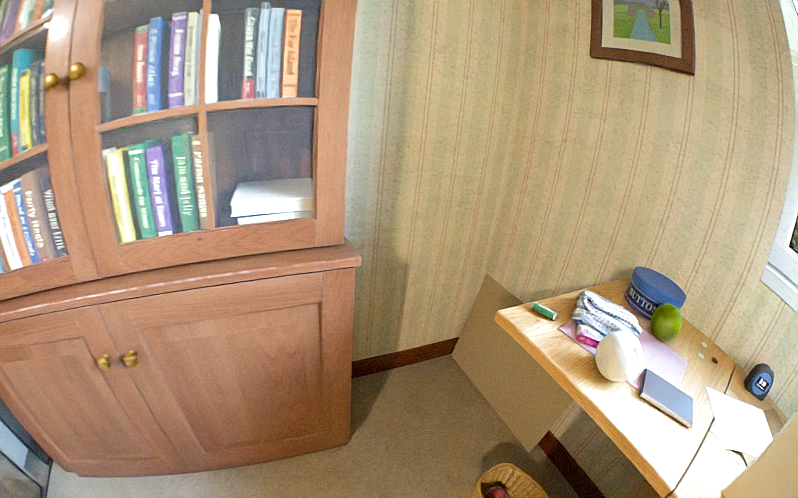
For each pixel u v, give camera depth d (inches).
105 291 18.38
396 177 37.93
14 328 15.05
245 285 23.03
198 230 21.60
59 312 17.03
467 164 40.41
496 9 28.67
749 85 8.28
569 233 34.80
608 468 29.96
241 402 29.09
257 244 23.93
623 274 28.32
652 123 20.64
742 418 9.95
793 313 9.09
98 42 10.77
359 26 26.27
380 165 36.35
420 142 36.46
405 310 50.25
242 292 23.22
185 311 22.05
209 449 31.46
